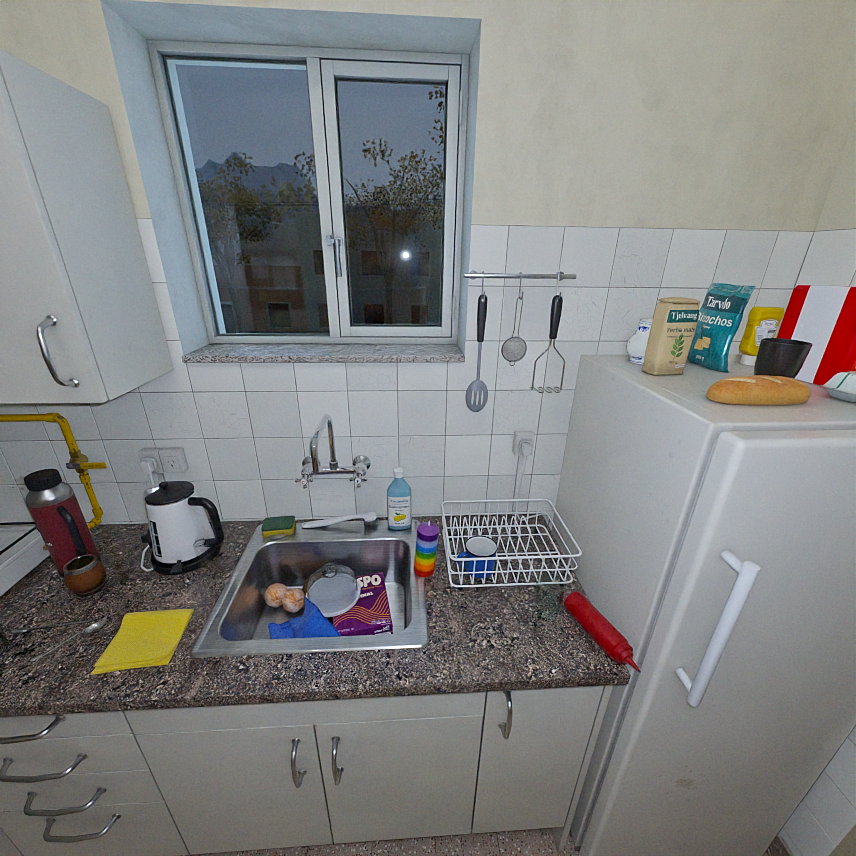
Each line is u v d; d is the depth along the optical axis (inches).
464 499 54.13
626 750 36.82
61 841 38.29
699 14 35.15
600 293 44.27
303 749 37.65
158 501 41.45
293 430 48.59
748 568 25.03
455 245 47.13
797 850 45.75
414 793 41.85
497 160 38.62
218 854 48.48
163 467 47.79
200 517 44.64
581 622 37.27
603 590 40.65
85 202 32.21
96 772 37.25
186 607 39.65
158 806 39.95
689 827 42.88
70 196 30.75
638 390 34.14
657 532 31.82
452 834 45.77
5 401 33.34
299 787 40.12
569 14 34.61
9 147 26.60
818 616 30.48
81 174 31.84
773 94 37.84
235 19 34.96
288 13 34.00
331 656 34.96
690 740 36.20
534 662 34.68
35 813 36.41
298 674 33.41
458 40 37.80
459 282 48.82
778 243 43.30
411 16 34.18
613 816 40.92
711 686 33.17
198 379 45.39
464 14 34.20
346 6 33.54
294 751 36.27
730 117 38.37
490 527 52.20
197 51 38.83
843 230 40.15
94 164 33.21
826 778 42.47
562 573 44.65
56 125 29.58
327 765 38.91
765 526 26.54
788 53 36.65
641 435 33.79
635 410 34.62
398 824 44.16
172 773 37.91
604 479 40.15
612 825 41.67
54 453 47.93
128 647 34.97
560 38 35.23
